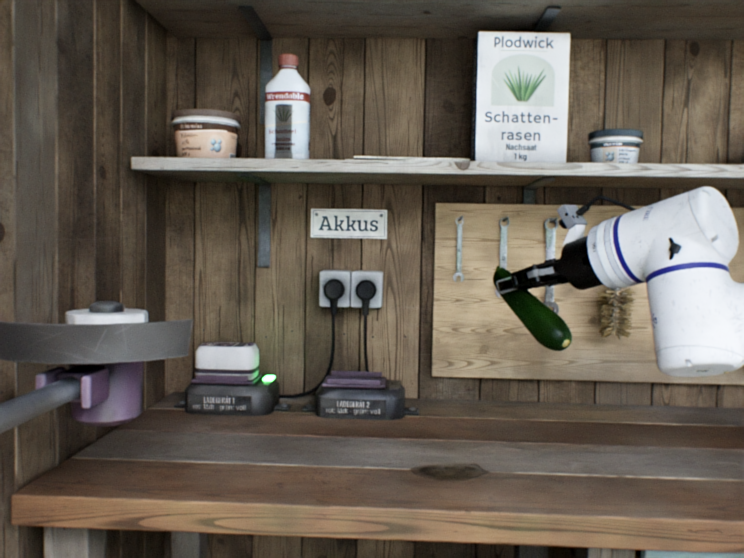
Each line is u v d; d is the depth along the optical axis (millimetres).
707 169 1180
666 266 873
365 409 1273
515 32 1280
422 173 1207
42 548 990
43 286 978
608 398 1445
